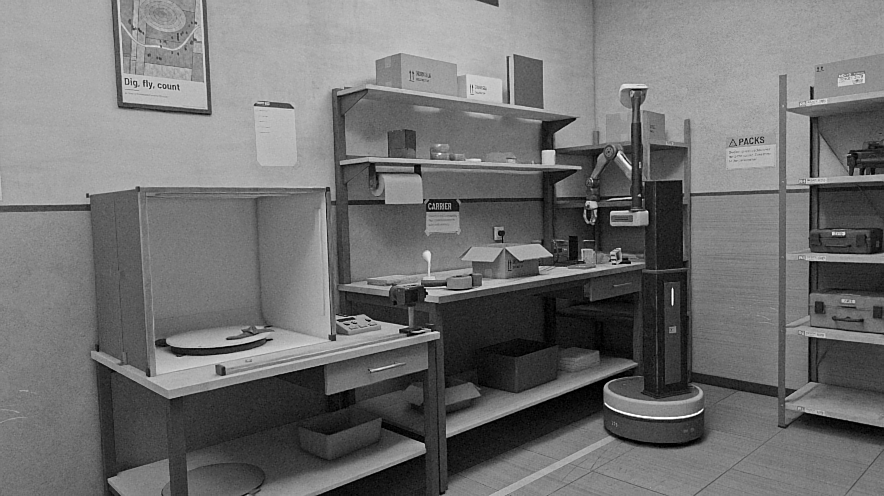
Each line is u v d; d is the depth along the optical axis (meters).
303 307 2.608
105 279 2.312
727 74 4.057
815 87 3.336
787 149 3.828
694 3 4.182
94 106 2.421
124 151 2.499
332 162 3.172
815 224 3.725
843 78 3.238
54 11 2.322
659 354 3.232
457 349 3.820
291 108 3.005
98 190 2.438
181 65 2.634
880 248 3.329
